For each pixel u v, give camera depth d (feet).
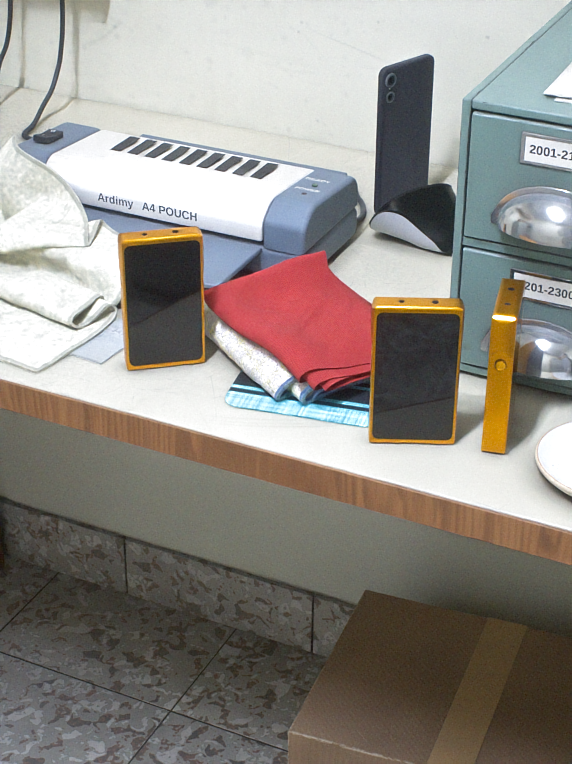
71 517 7.585
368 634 6.094
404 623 6.153
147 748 6.705
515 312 3.943
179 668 7.152
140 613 7.491
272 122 6.079
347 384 4.388
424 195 5.155
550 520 3.876
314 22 5.803
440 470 4.065
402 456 4.121
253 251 4.907
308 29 5.827
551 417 4.293
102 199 5.121
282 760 6.649
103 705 6.935
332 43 5.811
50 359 4.534
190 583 7.387
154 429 4.280
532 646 6.037
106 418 4.339
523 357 4.266
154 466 7.043
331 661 5.955
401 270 5.065
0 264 4.998
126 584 7.592
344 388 4.386
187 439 4.243
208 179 5.057
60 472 7.324
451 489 3.990
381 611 6.216
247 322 4.443
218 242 4.962
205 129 6.117
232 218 4.935
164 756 6.664
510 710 5.726
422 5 5.586
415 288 4.955
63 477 7.331
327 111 5.951
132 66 6.243
